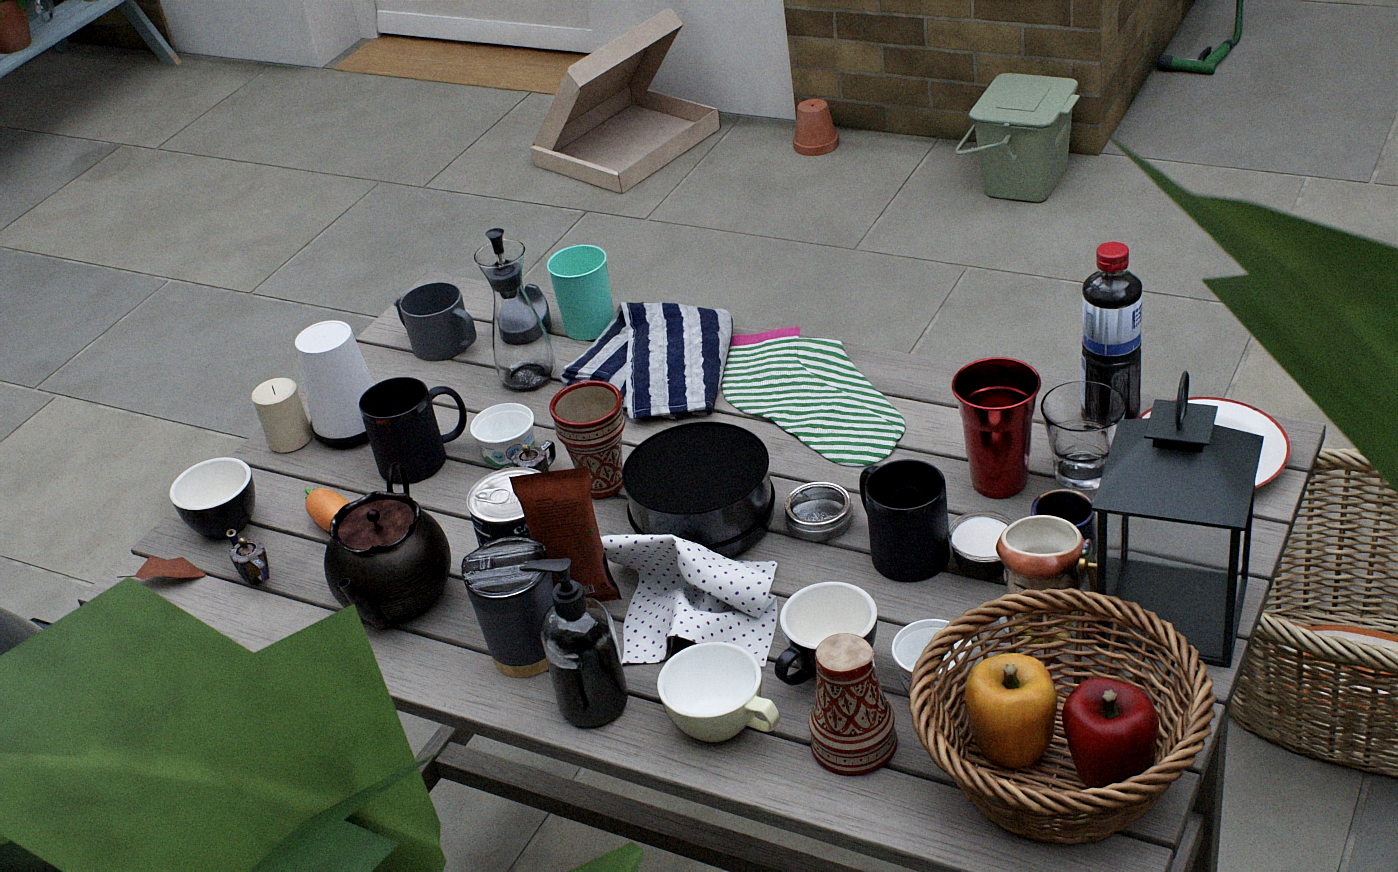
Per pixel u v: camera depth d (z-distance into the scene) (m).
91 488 3.383
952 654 1.554
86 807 0.438
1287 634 2.267
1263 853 2.332
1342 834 2.339
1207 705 1.438
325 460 2.058
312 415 2.059
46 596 3.133
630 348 2.106
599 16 4.294
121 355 3.764
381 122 4.515
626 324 2.147
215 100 4.771
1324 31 4.195
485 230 3.983
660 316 2.139
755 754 1.596
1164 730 1.517
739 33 4.132
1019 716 1.475
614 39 4.315
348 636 0.530
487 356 2.189
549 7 4.636
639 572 1.804
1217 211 0.206
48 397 3.669
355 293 3.837
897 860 1.496
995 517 1.767
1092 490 1.825
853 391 2.016
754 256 3.730
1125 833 1.472
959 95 3.941
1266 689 2.391
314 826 0.458
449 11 4.806
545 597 1.675
